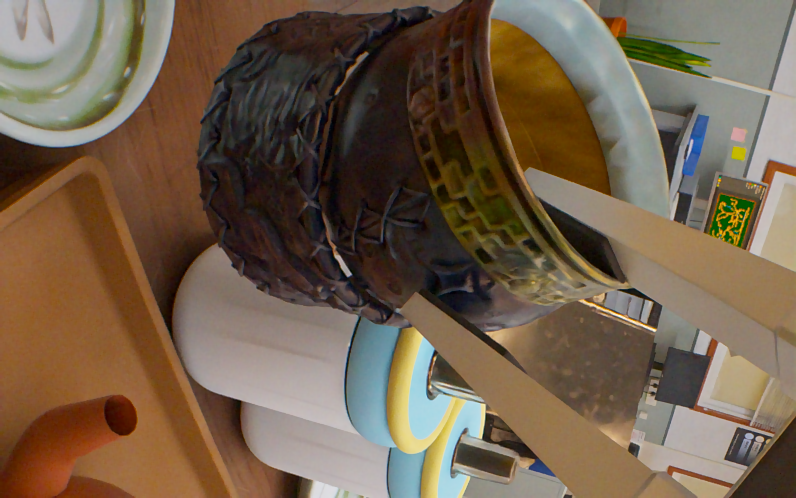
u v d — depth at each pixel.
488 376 0.145
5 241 0.181
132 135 0.221
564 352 2.498
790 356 0.128
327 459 0.344
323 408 0.276
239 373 0.274
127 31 0.187
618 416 2.615
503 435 2.837
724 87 3.477
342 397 0.268
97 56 0.183
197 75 0.240
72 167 0.180
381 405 0.265
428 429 0.304
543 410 0.138
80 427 0.168
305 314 0.260
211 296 0.264
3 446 0.203
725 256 0.135
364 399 0.263
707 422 5.495
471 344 0.149
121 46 0.188
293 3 0.278
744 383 5.112
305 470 0.356
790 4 3.038
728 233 3.926
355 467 0.343
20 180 0.178
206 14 0.231
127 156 0.222
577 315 2.509
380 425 0.272
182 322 0.268
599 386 2.570
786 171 3.735
